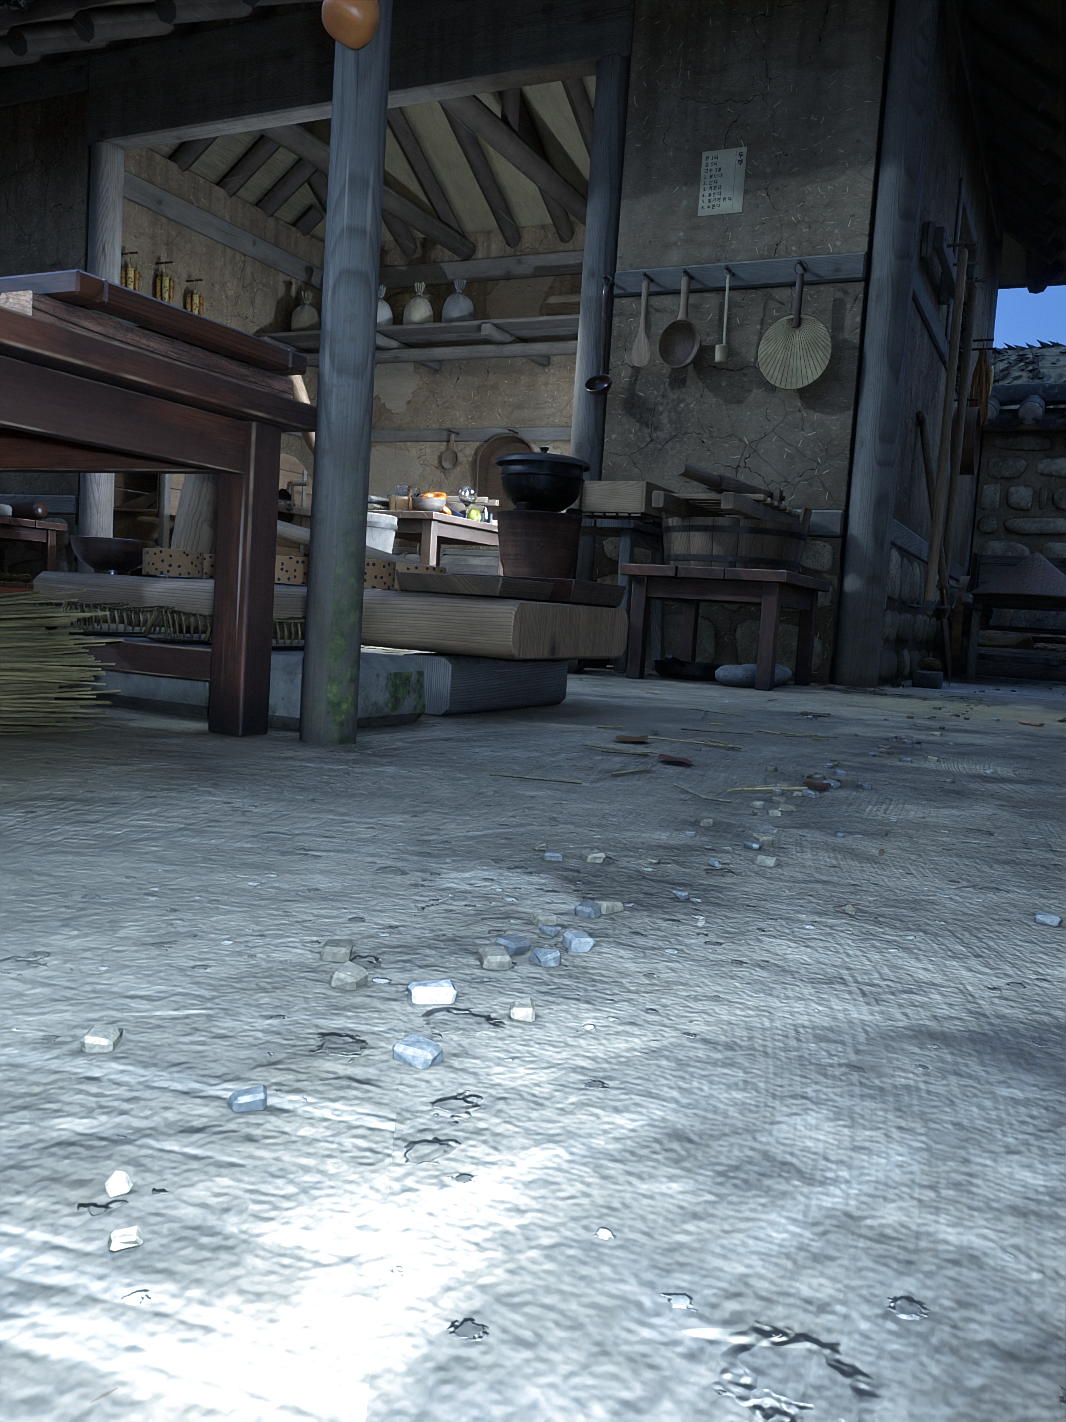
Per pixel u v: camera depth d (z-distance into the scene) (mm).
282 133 5959
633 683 3112
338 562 1357
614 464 4146
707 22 3917
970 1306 302
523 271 7648
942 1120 417
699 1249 321
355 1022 476
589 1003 518
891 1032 506
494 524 5666
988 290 6220
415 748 1396
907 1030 510
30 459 1541
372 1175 350
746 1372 269
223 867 729
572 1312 288
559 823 959
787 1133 398
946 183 4369
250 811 922
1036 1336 291
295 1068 426
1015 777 1505
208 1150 359
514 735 1615
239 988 508
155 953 549
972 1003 554
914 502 4419
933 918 718
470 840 865
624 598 3681
